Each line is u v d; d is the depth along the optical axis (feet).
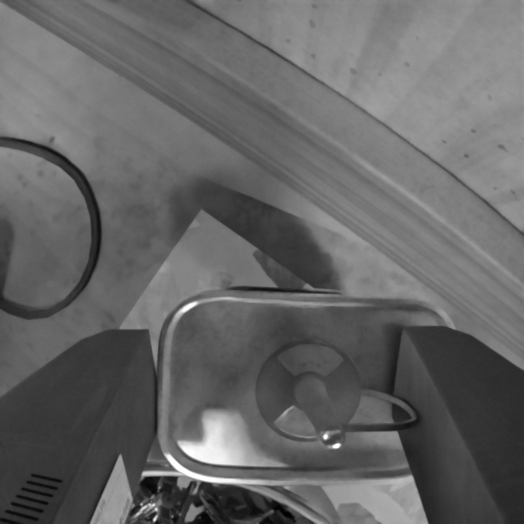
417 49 0.290
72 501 0.176
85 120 0.702
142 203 0.697
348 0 0.287
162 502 0.583
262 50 0.424
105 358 0.281
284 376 0.332
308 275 0.691
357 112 0.421
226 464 0.331
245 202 0.696
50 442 0.203
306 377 0.330
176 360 0.335
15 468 0.183
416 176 0.419
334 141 0.421
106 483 0.218
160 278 0.679
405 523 0.663
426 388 0.256
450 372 0.253
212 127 0.651
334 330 0.336
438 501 0.220
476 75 0.272
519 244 0.416
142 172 0.699
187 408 0.333
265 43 0.424
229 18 0.417
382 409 0.334
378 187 0.445
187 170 0.699
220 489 0.662
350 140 0.420
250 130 0.548
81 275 0.691
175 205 0.697
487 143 0.334
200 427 0.333
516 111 0.275
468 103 0.306
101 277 0.691
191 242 0.682
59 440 0.205
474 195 0.419
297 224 0.696
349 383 0.332
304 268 0.693
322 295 0.326
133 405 0.275
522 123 0.281
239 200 0.697
